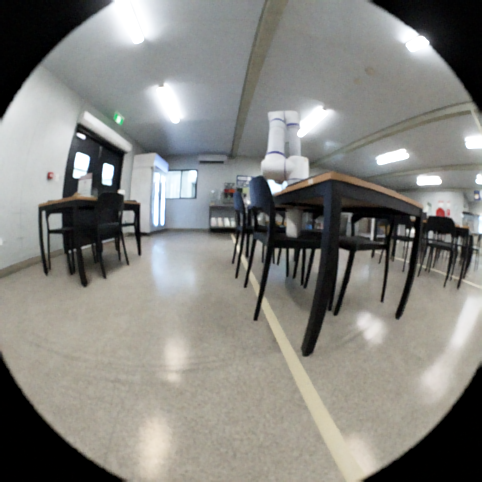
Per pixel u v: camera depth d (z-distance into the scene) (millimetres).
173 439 181
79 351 362
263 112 2702
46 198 1121
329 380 418
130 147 3130
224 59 1299
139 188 3772
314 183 575
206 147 4667
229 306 1024
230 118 2992
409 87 722
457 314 368
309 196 633
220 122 3162
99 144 2188
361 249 865
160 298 1029
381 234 4718
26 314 283
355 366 451
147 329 685
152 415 247
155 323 750
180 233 4788
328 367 487
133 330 647
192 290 1215
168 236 4061
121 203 1433
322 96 1881
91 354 386
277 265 1986
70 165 1550
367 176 5638
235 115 2867
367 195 503
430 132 1281
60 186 1386
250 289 1299
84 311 645
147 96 1859
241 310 982
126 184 3562
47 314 431
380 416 165
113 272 1341
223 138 4041
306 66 1286
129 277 1295
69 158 1430
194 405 332
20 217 638
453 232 766
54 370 173
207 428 249
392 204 530
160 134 3468
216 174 5432
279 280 1503
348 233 4823
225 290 1260
